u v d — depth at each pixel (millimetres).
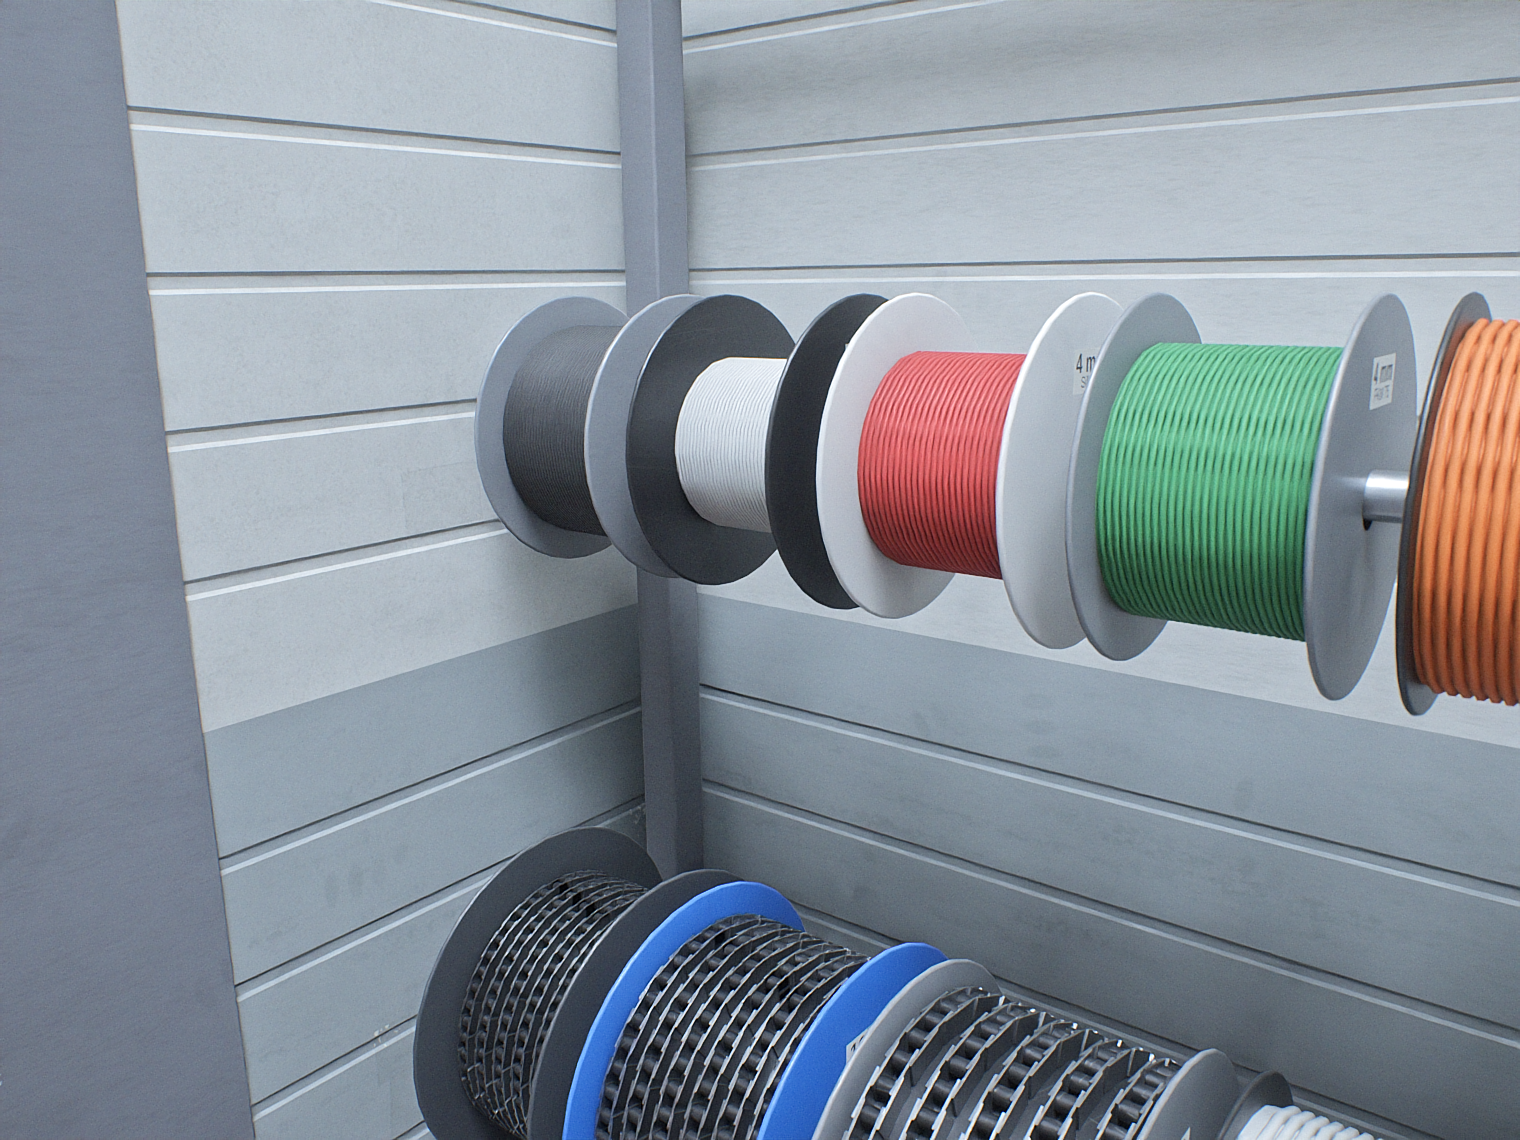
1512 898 794
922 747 1066
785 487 716
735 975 827
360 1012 970
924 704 1054
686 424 794
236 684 851
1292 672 854
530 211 1000
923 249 973
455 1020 922
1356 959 863
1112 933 981
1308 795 863
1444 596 509
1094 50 860
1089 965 1000
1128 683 933
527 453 863
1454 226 743
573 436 830
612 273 1083
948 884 1074
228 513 831
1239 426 571
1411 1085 855
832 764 1131
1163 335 653
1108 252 881
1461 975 821
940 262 966
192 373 799
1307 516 547
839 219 1017
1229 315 836
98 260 741
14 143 696
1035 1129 672
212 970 861
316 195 851
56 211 719
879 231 995
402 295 916
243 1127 896
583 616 1108
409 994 1006
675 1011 821
